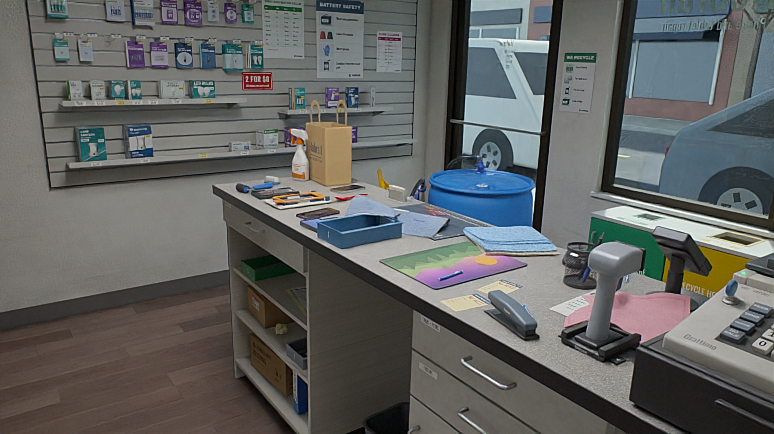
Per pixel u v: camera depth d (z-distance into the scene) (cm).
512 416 119.7
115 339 304.4
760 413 78.2
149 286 351.6
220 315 335.6
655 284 147.4
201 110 344.2
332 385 209.6
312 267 193.1
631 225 279.9
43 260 315.3
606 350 107.4
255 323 250.4
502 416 121.9
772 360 82.4
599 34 316.5
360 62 399.0
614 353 109.5
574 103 335.0
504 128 380.8
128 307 342.9
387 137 426.7
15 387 258.9
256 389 262.2
